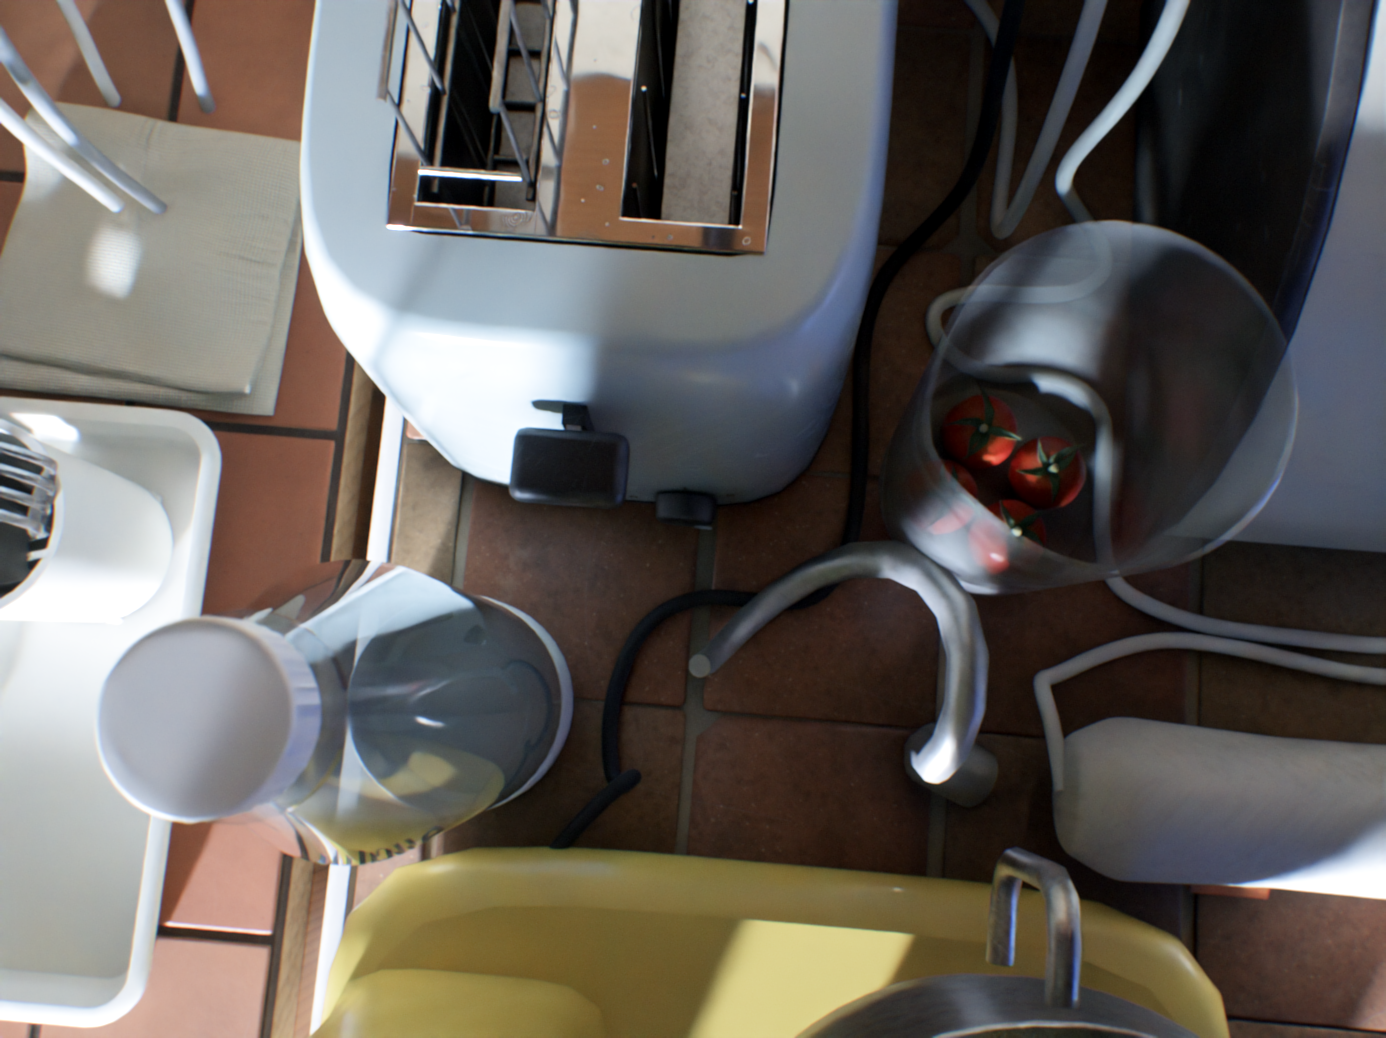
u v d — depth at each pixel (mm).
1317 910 484
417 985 435
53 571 449
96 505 473
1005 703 497
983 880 488
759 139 330
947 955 447
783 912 451
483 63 393
